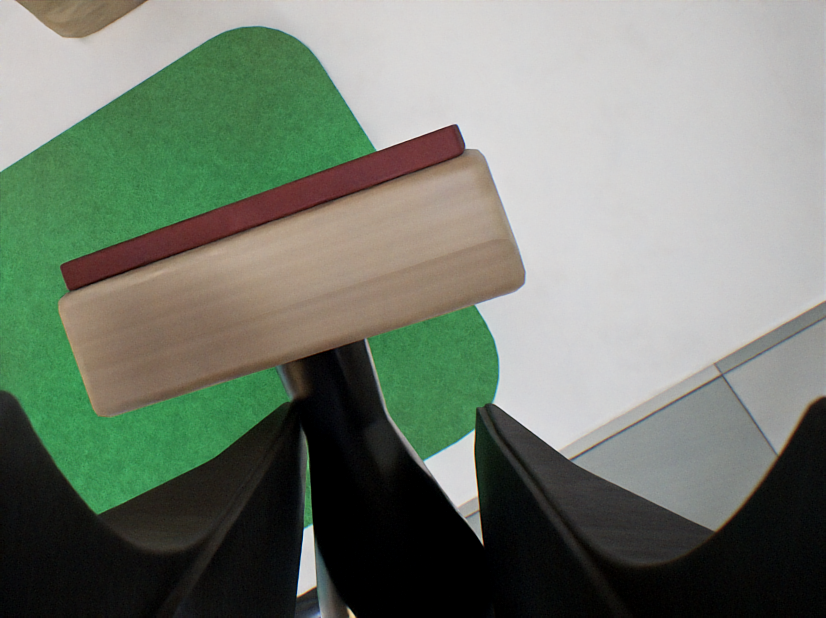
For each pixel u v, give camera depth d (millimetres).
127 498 369
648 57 355
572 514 94
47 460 52
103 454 373
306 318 135
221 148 378
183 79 384
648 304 345
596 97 357
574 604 86
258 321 137
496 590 135
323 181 136
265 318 137
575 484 104
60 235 386
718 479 1023
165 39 390
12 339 385
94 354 143
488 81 364
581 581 83
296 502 142
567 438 346
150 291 141
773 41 348
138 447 371
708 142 348
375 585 138
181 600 77
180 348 140
